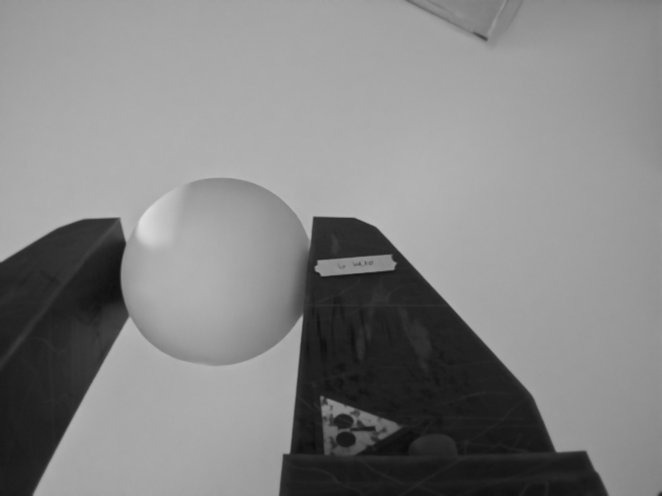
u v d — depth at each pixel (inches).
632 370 7.37
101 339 4.12
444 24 7.98
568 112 7.75
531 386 7.47
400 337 3.00
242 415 7.74
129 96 8.27
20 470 2.82
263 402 7.73
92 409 7.91
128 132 8.22
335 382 2.66
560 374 7.45
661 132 7.61
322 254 3.89
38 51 8.49
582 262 7.56
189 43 8.27
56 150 8.30
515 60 7.87
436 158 7.84
